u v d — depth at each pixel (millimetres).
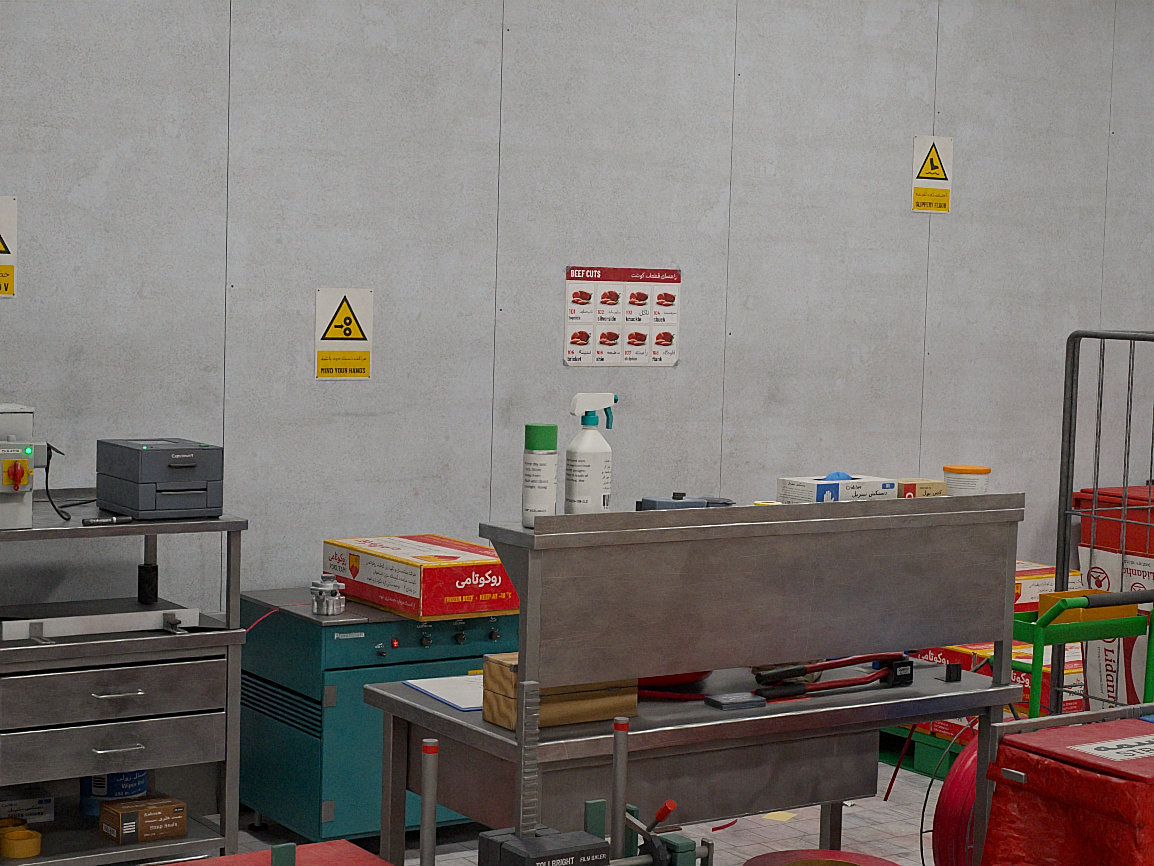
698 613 4195
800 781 4433
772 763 4386
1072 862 4069
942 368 8347
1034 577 8030
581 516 3995
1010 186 8476
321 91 6726
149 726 5712
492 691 4141
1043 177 8576
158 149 6434
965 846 4997
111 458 5855
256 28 6583
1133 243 8909
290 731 6225
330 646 6060
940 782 7442
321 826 6072
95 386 6383
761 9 7694
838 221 7983
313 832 6111
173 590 6580
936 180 8243
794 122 7824
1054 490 8761
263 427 6708
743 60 7667
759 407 7841
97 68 6306
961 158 8312
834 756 4481
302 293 6747
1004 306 8511
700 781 4282
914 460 8303
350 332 6852
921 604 4536
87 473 6391
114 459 5836
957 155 8299
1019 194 8508
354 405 6885
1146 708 4355
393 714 4372
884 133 8077
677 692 4496
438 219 7005
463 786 4286
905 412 8255
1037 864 4099
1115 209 8830
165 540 6551
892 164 8112
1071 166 8662
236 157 6581
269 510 6743
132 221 6406
